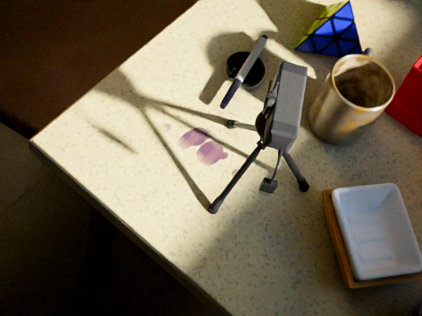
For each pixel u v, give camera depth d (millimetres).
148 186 888
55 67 1245
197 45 997
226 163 922
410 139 993
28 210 1628
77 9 1308
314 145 959
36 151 896
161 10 1342
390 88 908
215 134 938
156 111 938
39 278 1564
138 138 915
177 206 883
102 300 1567
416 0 1113
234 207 896
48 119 1197
